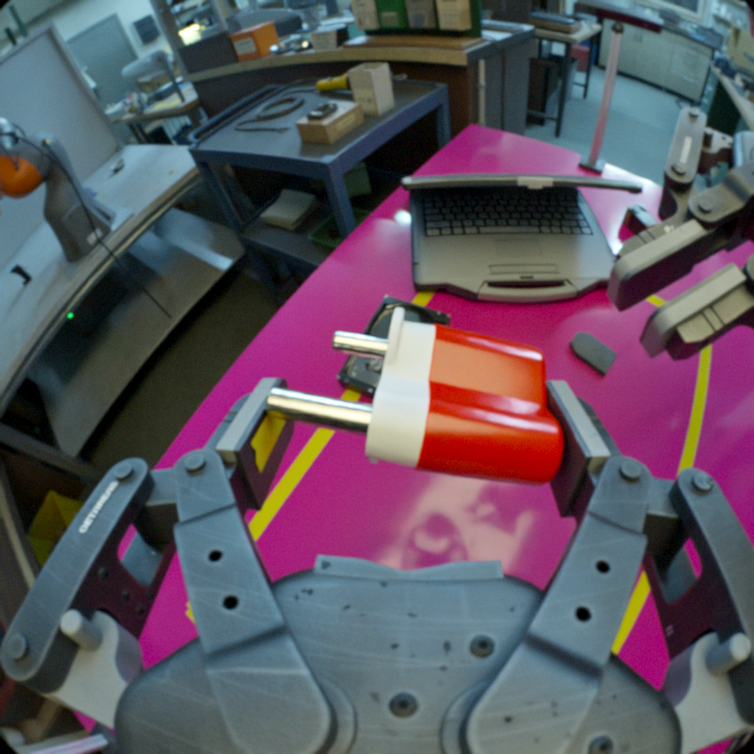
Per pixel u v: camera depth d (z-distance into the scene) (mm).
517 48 845
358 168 1064
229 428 87
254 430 88
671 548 59
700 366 405
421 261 529
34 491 1063
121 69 3157
